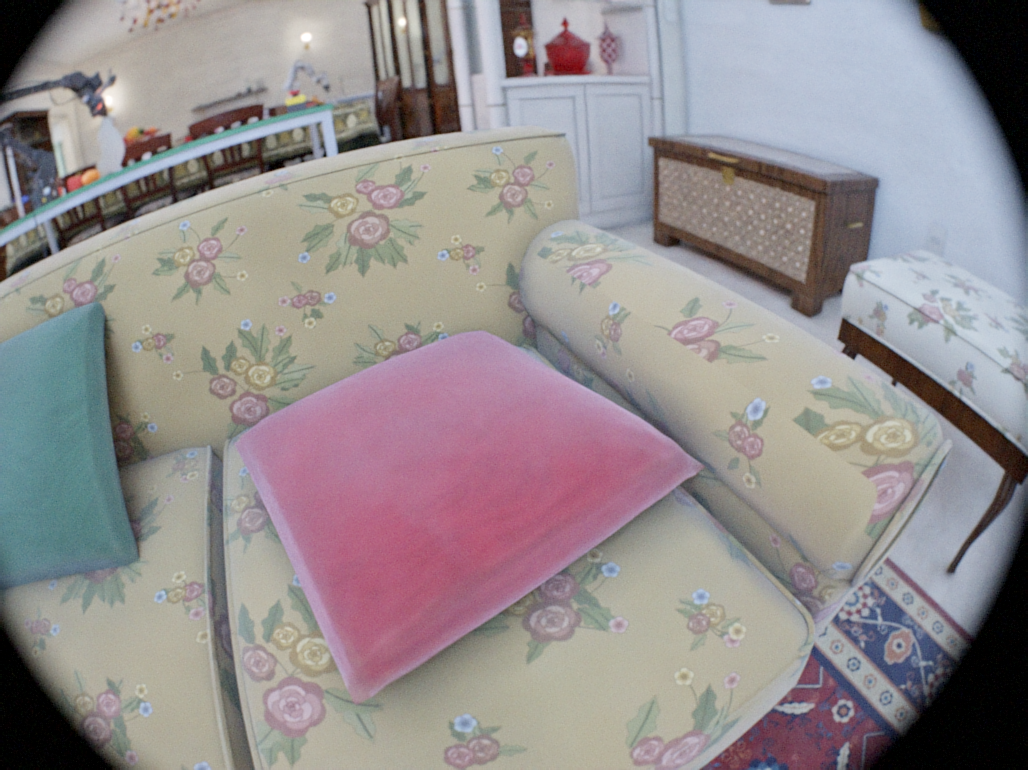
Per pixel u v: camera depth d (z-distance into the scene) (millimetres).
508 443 379
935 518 708
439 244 635
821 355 350
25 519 326
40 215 1138
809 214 1345
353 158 593
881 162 1337
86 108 5176
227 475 533
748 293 1682
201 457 558
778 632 297
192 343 541
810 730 455
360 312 618
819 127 1552
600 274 560
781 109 1695
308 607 363
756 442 356
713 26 1813
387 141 3196
